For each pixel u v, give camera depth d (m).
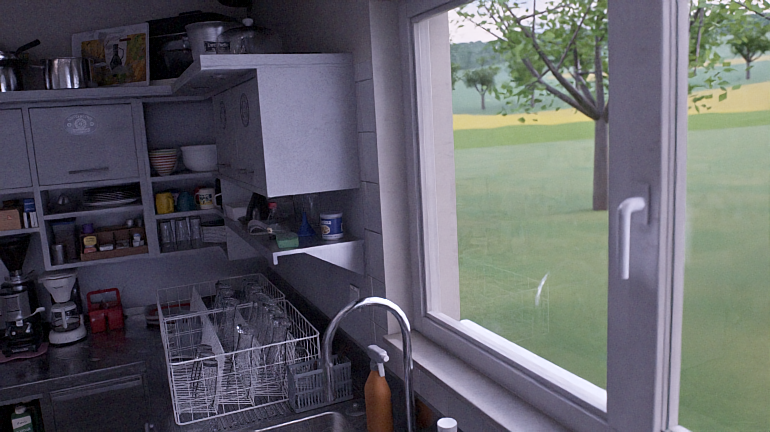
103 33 2.616
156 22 2.550
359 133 1.791
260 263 3.220
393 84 1.667
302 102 1.720
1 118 2.371
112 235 2.741
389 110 1.671
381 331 1.819
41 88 2.673
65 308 2.582
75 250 2.639
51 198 2.741
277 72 1.678
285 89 1.694
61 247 2.538
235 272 3.167
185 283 3.062
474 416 1.351
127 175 2.606
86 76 2.385
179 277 3.045
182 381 2.047
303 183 1.752
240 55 1.628
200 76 1.785
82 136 2.509
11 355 2.470
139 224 2.798
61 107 2.461
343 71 1.761
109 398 2.338
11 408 2.600
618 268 0.906
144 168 2.632
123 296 2.939
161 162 2.674
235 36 2.260
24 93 2.265
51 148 2.464
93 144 2.531
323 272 2.306
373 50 1.628
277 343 1.896
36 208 2.467
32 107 2.422
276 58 1.672
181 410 1.887
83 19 2.711
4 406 2.330
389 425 1.651
